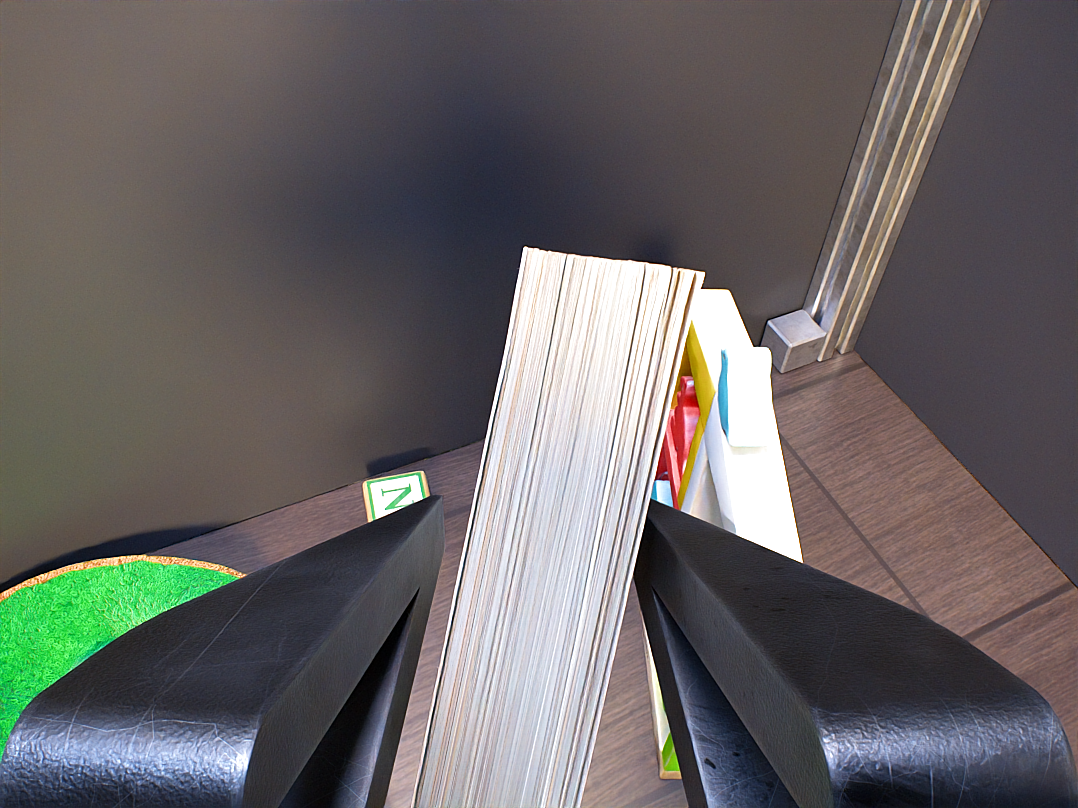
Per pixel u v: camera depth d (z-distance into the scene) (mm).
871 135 506
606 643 120
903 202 529
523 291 116
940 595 501
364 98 369
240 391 450
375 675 118
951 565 514
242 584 100
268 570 105
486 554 120
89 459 438
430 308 467
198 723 70
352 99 367
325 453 510
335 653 90
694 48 423
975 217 494
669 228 503
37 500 442
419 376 499
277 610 93
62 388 403
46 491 440
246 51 334
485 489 118
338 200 397
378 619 106
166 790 68
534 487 118
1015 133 454
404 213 418
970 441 549
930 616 492
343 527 519
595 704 121
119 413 427
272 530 516
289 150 370
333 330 449
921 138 497
